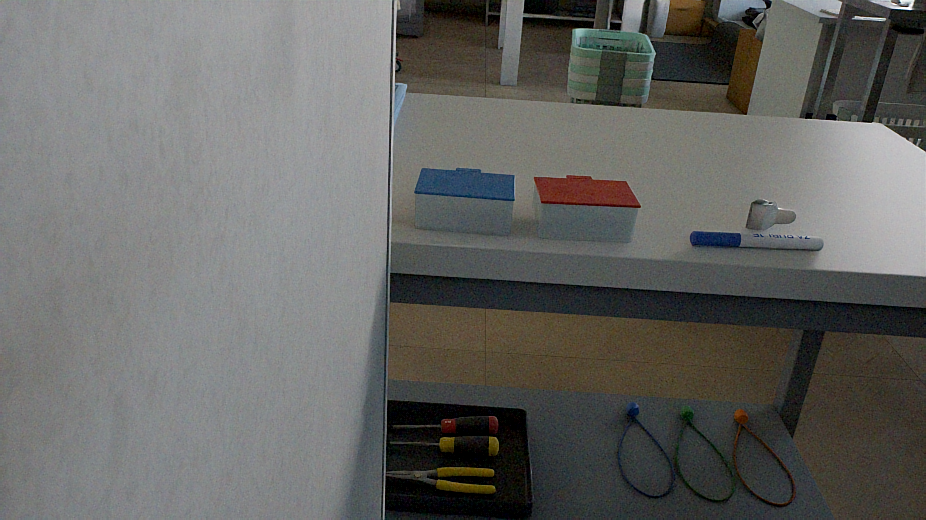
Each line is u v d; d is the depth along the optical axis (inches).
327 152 14.91
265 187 10.44
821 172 42.55
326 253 15.54
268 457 11.65
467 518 48.36
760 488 52.31
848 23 122.33
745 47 186.14
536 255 31.72
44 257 5.00
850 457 74.55
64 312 5.30
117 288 6.10
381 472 32.33
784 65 142.29
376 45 21.32
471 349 87.46
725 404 60.54
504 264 31.94
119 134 5.96
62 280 5.25
